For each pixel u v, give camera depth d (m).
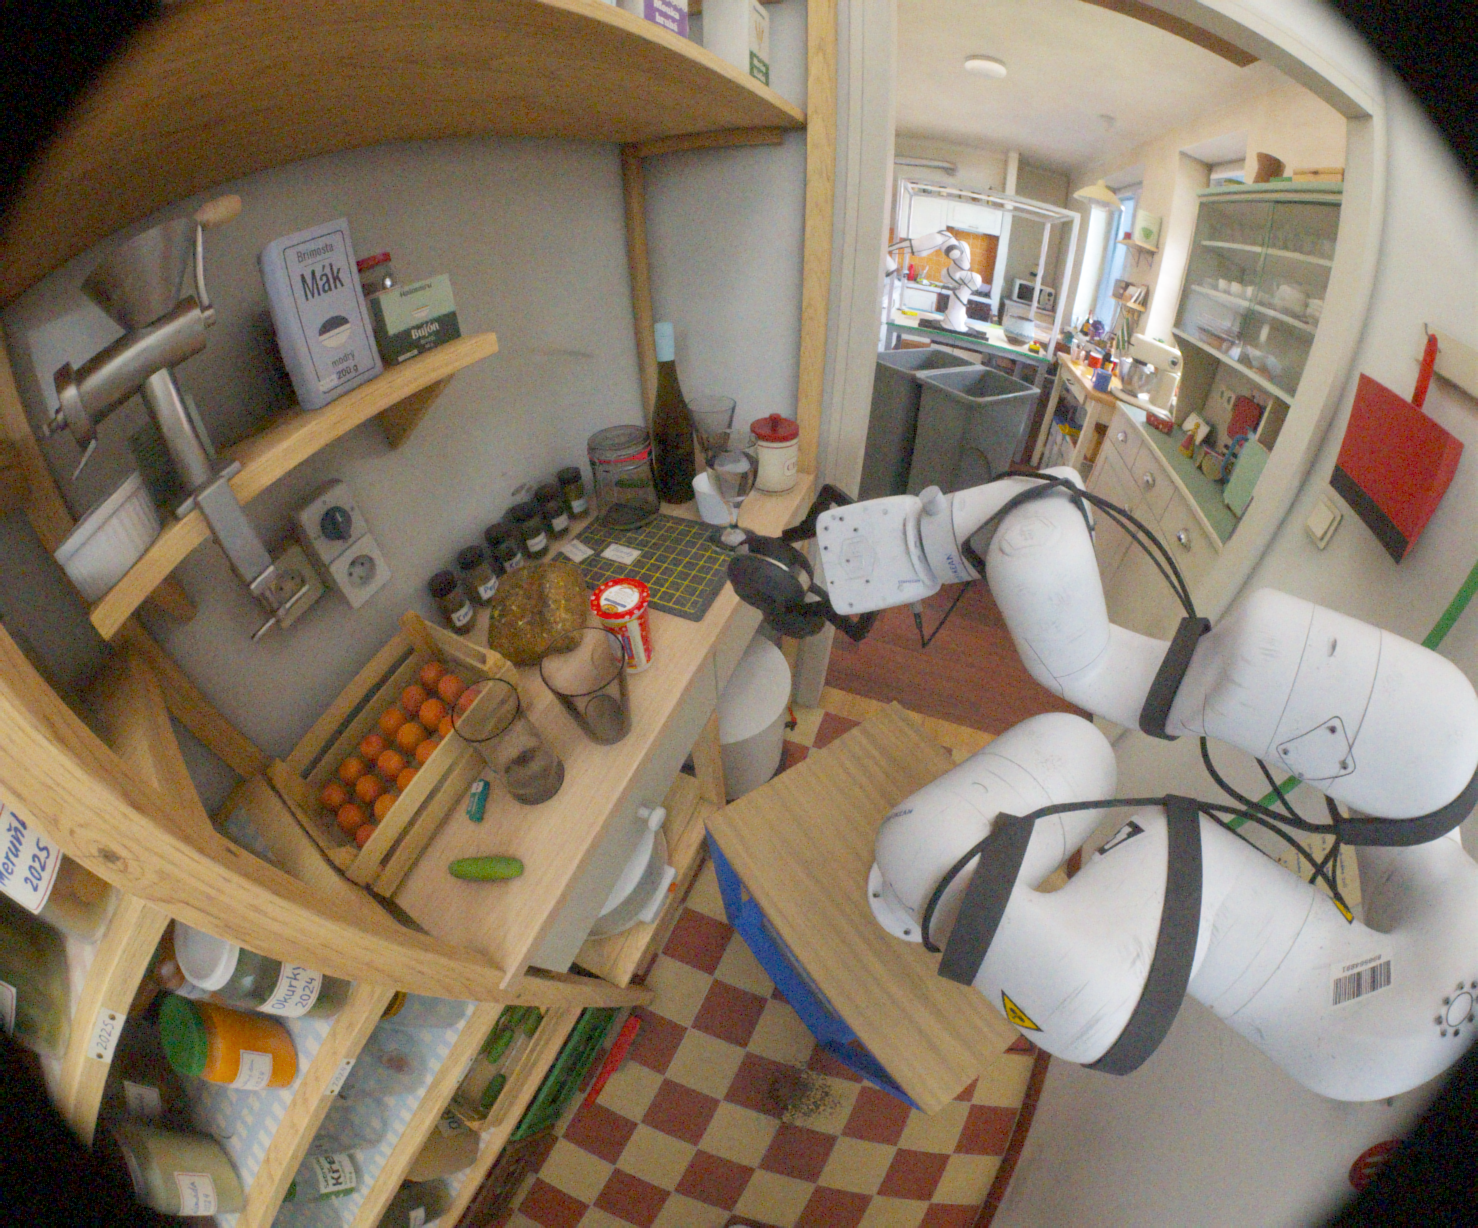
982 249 4.020
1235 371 1.082
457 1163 0.317
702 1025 0.888
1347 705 0.088
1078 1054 0.116
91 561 0.099
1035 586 0.243
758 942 0.931
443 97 0.211
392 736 0.494
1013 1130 0.591
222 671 0.319
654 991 0.948
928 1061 0.317
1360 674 0.084
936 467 1.605
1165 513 1.142
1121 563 1.445
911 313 2.867
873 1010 0.364
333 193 0.252
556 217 0.562
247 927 0.111
